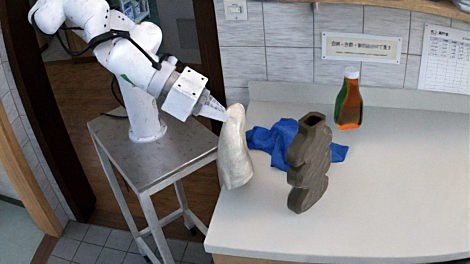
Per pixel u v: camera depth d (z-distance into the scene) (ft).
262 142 3.504
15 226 6.564
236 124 2.628
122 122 4.197
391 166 3.164
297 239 2.675
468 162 3.053
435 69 3.508
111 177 4.735
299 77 3.961
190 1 10.105
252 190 3.116
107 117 4.314
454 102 3.624
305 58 3.812
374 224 2.690
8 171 5.563
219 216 2.923
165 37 11.117
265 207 2.955
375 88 3.776
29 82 4.920
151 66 2.394
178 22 10.662
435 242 2.442
